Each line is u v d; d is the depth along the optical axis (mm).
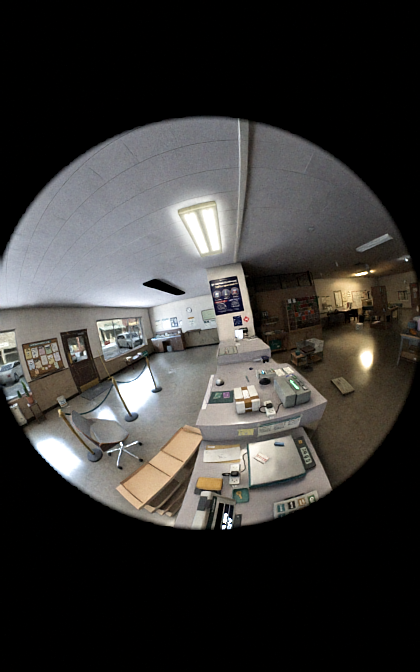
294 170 365
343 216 708
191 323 7443
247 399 729
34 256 456
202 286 4961
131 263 1908
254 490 206
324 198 571
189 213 1014
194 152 316
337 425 750
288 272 4232
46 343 1775
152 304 6838
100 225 800
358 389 1039
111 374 4131
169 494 305
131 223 988
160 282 3283
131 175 398
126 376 4115
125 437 911
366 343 2110
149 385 3330
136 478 348
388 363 830
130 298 4326
